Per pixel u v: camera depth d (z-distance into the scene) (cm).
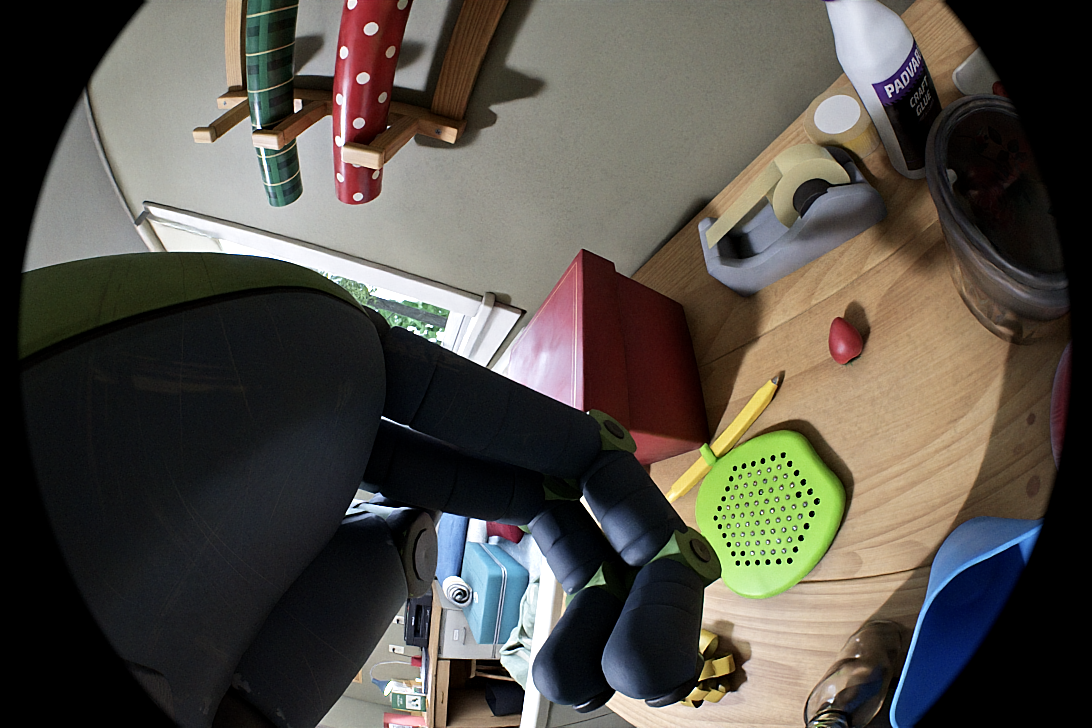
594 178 30.4
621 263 41.7
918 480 5.9
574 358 20.9
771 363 18.5
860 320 12.0
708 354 25.1
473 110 24.0
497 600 78.2
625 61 18.2
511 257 43.1
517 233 39.0
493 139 27.0
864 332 11.7
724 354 23.4
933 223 6.2
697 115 21.4
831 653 5.0
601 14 14.4
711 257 20.6
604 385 19.3
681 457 24.4
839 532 9.4
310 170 28.7
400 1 9.1
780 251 16.5
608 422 7.4
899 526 6.0
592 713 25.3
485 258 43.8
